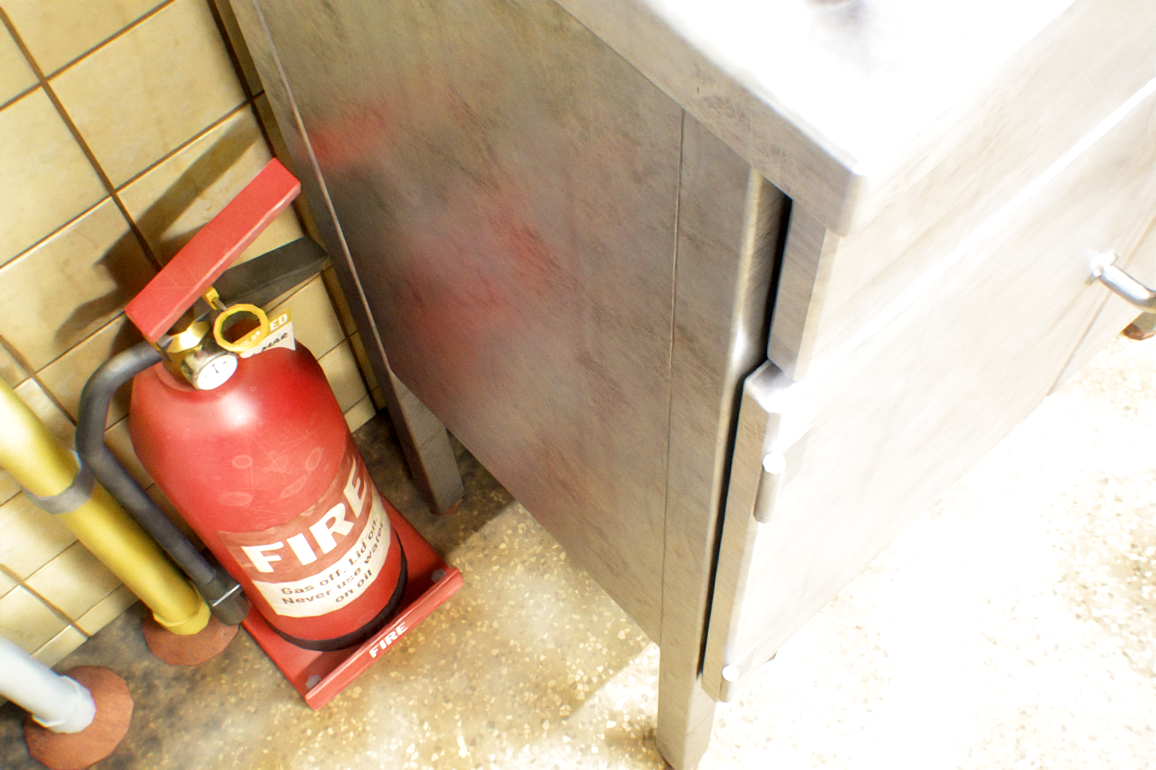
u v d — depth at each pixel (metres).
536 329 0.618
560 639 1.147
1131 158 0.578
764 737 1.104
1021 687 1.114
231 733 1.125
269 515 0.884
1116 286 0.698
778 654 1.133
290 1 0.588
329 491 0.913
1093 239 0.642
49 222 0.808
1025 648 1.128
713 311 0.446
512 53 0.444
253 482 0.845
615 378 0.575
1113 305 0.823
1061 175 0.515
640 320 0.509
